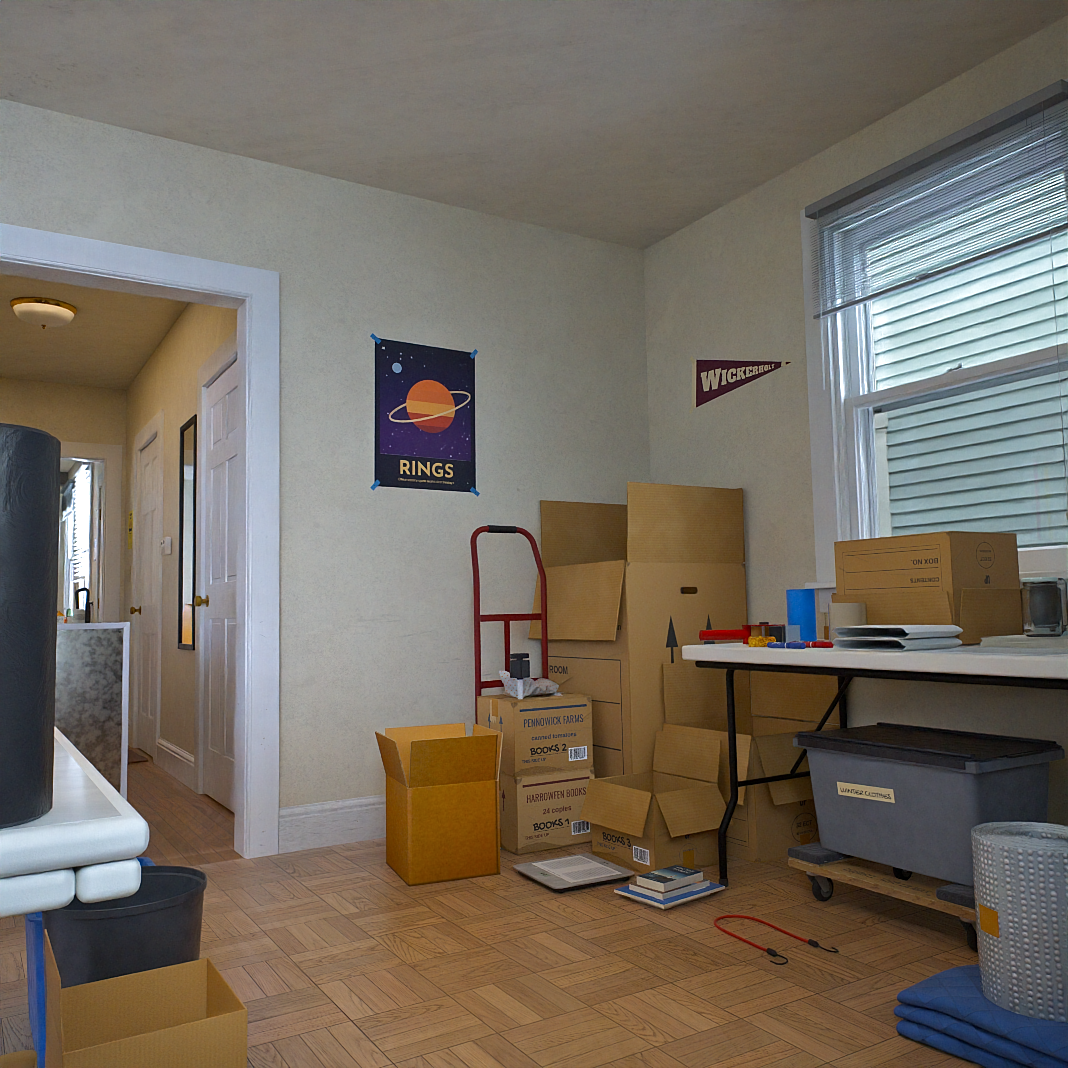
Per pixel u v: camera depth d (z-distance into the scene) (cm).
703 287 420.3
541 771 339.2
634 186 389.7
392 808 317.2
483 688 364.4
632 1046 185.4
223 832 378.0
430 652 381.5
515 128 341.2
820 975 219.0
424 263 394.7
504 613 401.1
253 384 350.6
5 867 53.1
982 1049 174.9
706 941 242.5
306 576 357.1
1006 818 238.6
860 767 260.8
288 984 220.4
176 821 400.8
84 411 697.9
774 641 280.7
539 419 418.6
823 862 266.8
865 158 346.0
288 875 312.9
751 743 318.4
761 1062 178.0
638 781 341.1
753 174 381.5
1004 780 238.4
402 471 381.4
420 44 290.2
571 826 343.7
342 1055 184.3
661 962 228.8
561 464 422.9
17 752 55.6
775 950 235.3
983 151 304.1
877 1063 176.9
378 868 318.8
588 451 431.3
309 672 354.7
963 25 287.4
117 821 56.7
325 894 290.5
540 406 419.5
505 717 340.6
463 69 303.8
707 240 418.8
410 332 388.6
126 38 284.9
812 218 360.7
